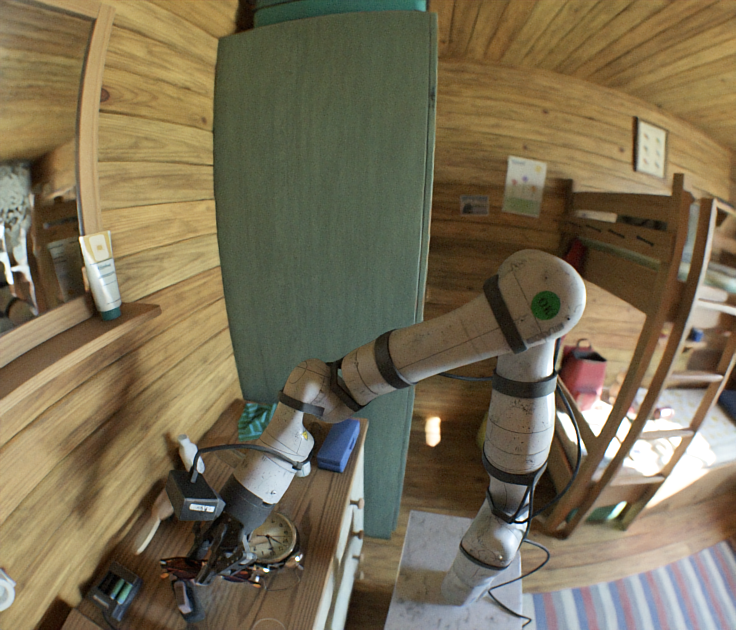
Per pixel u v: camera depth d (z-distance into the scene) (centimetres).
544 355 34.5
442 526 71.8
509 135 133.4
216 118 65.7
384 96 60.0
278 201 73.2
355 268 77.6
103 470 42.8
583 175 133.9
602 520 121.2
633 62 75.2
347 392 42.9
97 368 43.6
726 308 63.2
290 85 60.9
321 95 61.4
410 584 56.6
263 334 89.3
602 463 113.3
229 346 91.5
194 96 56.5
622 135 119.6
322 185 70.3
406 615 49.3
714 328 71.7
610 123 118.6
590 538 113.0
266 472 35.1
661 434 86.1
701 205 58.0
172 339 65.3
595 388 143.6
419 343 32.9
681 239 64.0
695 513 103.0
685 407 142.1
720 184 110.5
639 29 51.2
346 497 63.9
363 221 72.6
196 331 74.5
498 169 141.5
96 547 35.9
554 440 139.2
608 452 119.1
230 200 74.5
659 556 89.1
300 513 58.9
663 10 34.3
